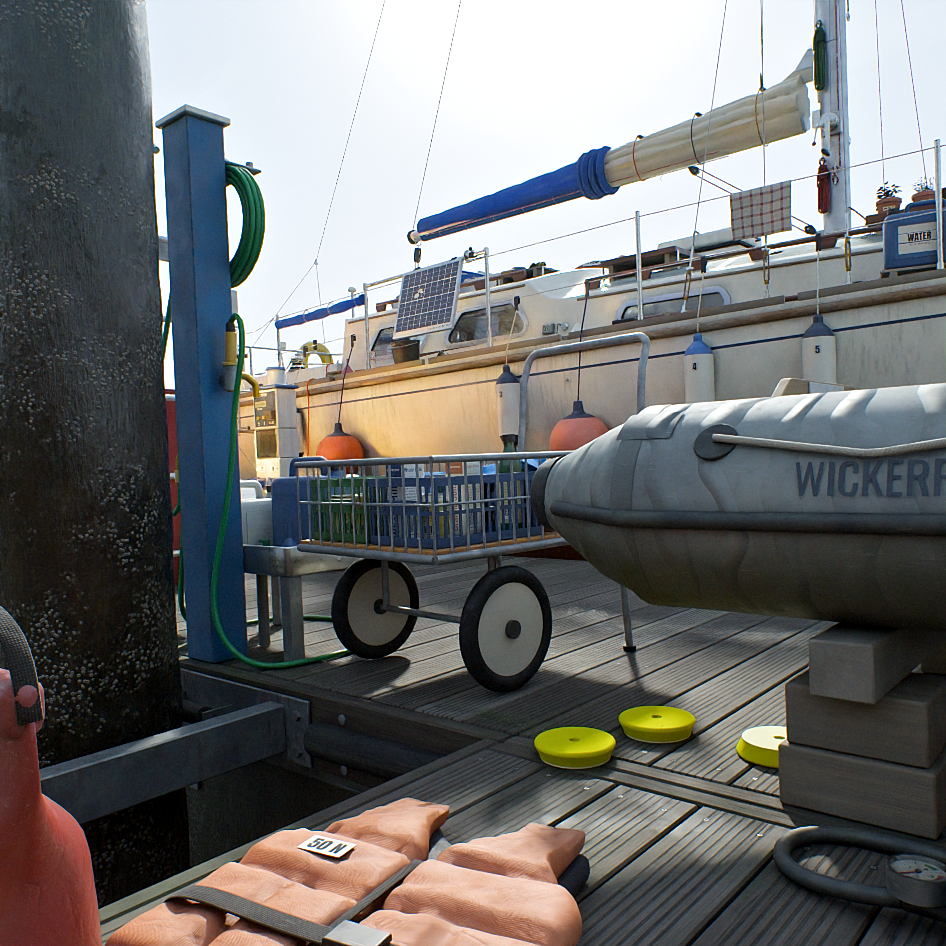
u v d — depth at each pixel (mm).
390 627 2357
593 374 4558
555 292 5363
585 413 4483
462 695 1943
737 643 2352
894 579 1097
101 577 1880
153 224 2029
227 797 2522
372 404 5738
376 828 1064
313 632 2746
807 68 5086
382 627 2337
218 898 891
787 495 1165
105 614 1883
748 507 1201
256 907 875
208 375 2352
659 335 4287
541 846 1017
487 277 5051
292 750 2055
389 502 1893
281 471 5674
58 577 1846
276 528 2614
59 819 725
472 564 4345
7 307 1833
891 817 1176
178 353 2397
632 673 2078
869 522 1078
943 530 1023
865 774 1197
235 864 990
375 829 1063
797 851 1132
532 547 1988
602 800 1324
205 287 2348
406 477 1953
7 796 662
